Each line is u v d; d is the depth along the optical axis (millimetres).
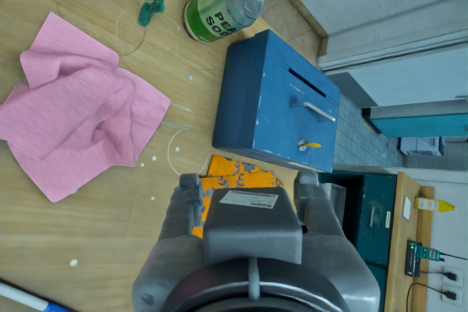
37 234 284
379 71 2347
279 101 426
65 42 297
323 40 2550
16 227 272
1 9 261
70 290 307
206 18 364
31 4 277
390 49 2093
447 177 1611
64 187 297
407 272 1438
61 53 292
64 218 301
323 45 2535
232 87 439
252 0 346
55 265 296
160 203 386
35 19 279
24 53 260
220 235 83
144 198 369
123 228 349
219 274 79
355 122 3205
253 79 408
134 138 354
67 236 304
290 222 84
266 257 84
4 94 263
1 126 249
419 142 4268
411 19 2027
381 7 2075
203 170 439
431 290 1536
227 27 363
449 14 1854
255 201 100
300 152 472
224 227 84
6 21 263
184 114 412
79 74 271
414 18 2014
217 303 74
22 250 276
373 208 1437
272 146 415
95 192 324
